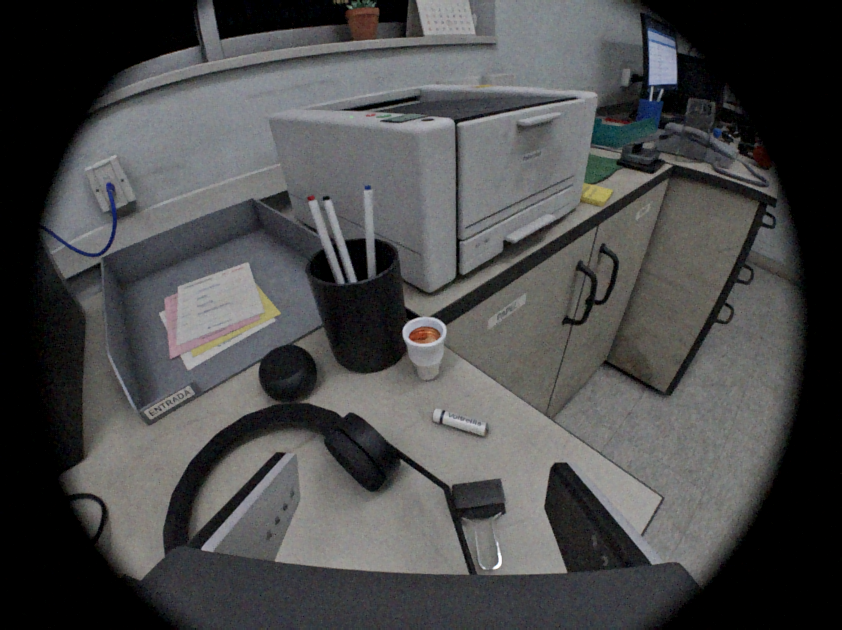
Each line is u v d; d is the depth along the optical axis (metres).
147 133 0.479
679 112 1.376
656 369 1.080
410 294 0.413
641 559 0.065
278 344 0.354
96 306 0.458
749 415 1.009
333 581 0.050
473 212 0.374
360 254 0.322
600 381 1.197
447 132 0.304
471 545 0.202
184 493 0.226
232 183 0.589
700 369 1.188
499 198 0.395
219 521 0.076
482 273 0.437
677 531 0.786
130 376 0.306
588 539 0.082
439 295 0.407
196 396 0.308
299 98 0.612
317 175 0.462
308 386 0.294
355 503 0.227
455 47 0.773
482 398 0.287
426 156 0.301
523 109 0.364
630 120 1.189
